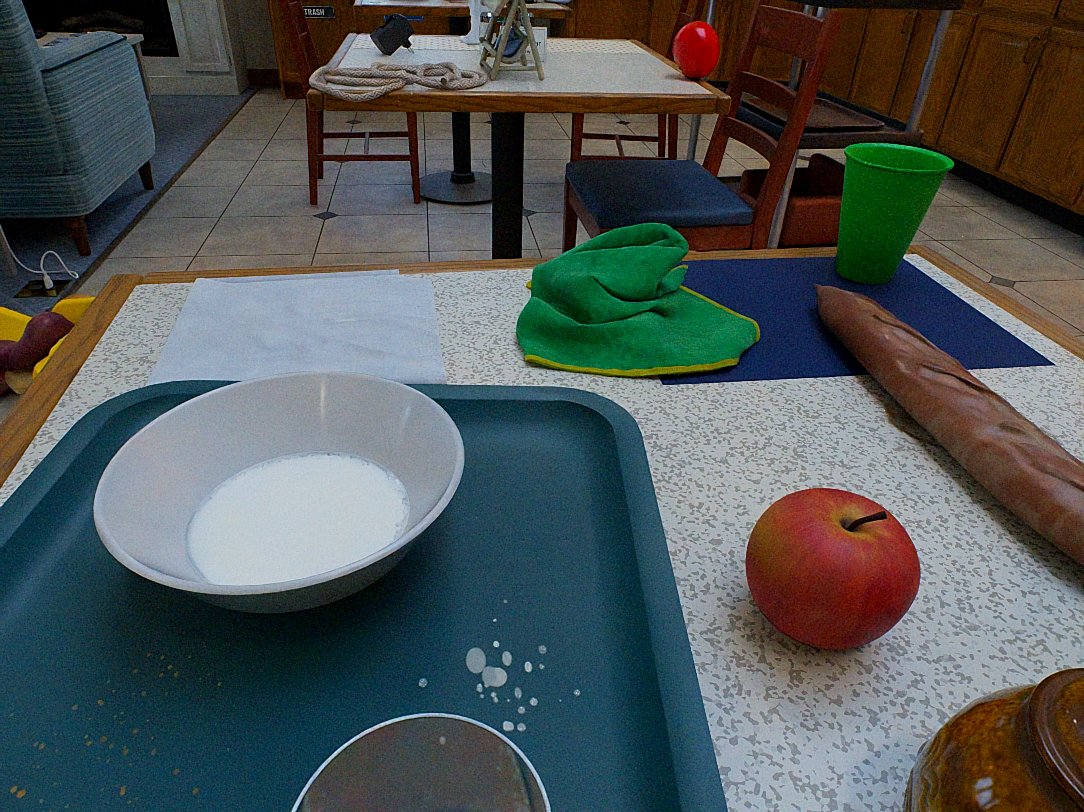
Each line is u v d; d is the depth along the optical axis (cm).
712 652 31.1
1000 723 20.2
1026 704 19.8
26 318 184.0
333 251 260.0
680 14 304.3
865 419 46.4
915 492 40.5
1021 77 315.1
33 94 216.2
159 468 32.7
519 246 182.0
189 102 449.4
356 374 37.4
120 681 28.5
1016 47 317.1
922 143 383.3
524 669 29.6
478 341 53.2
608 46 182.3
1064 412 47.9
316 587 26.3
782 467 42.0
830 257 69.2
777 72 486.1
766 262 67.6
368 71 136.0
